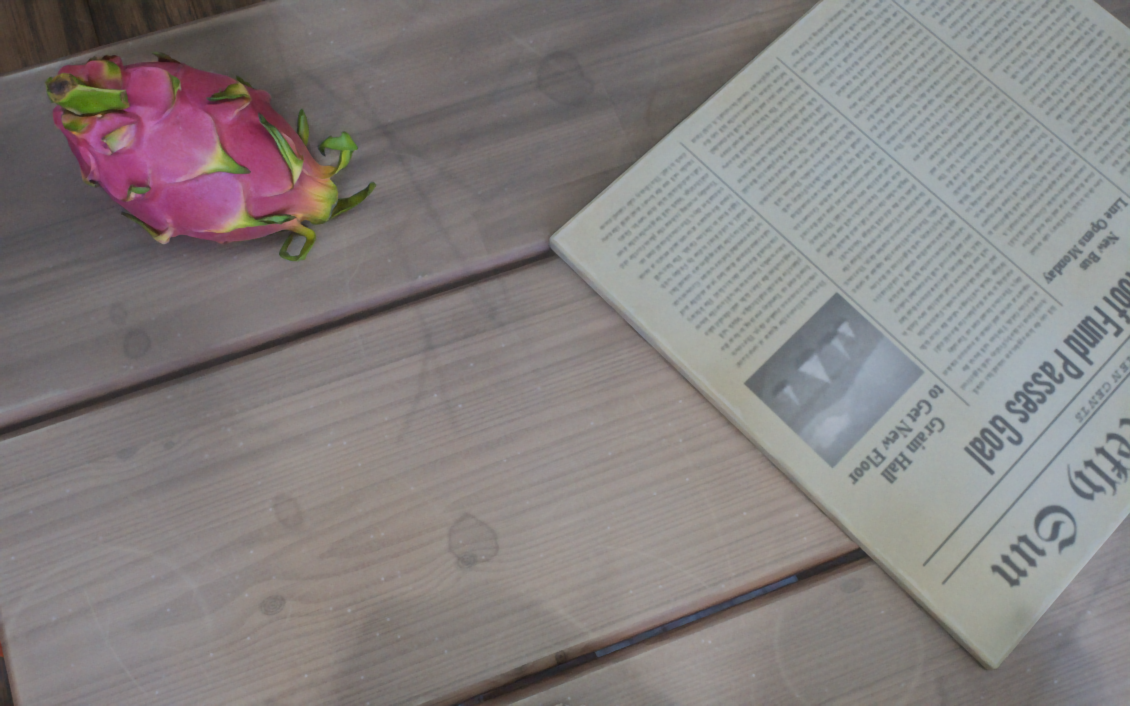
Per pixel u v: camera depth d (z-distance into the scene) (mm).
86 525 453
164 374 478
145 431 466
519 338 486
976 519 460
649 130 521
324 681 437
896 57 529
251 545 453
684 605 453
